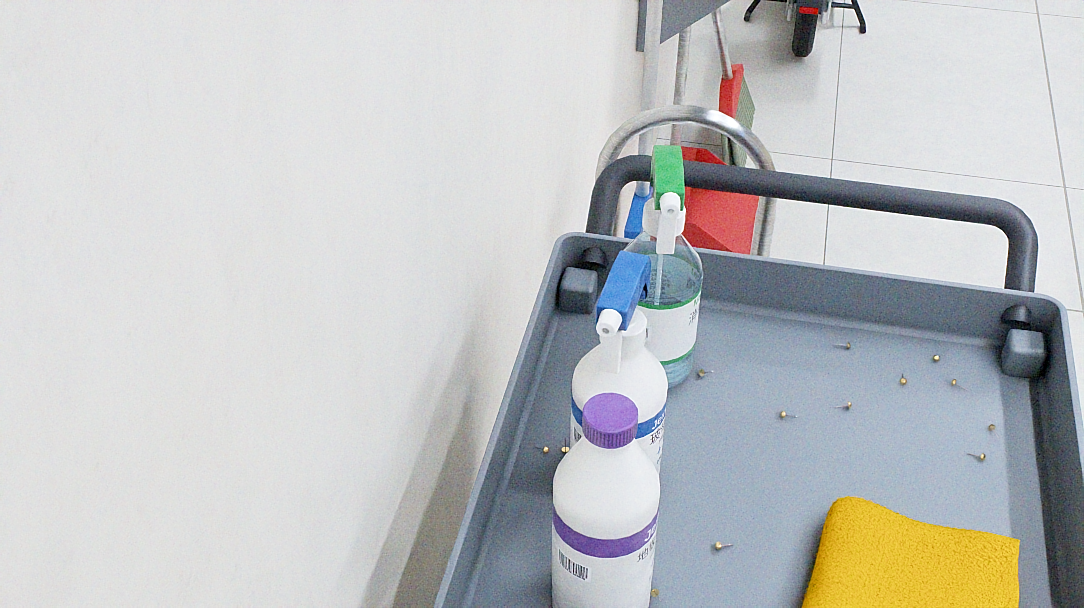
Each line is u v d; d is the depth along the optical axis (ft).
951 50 10.707
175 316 1.940
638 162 3.935
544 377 3.695
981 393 3.650
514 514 3.314
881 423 3.561
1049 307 3.671
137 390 1.852
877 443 3.504
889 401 3.625
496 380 4.622
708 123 5.078
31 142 1.497
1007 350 3.692
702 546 3.238
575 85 5.456
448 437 3.962
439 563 4.097
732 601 3.112
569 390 3.655
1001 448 3.492
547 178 5.089
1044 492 3.375
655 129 9.521
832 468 3.436
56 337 1.613
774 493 3.369
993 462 3.453
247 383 2.265
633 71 7.544
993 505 3.341
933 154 9.560
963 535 3.160
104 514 1.807
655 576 3.168
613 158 5.291
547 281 3.713
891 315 3.822
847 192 3.833
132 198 1.756
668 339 3.510
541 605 3.102
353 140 2.651
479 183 3.883
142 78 1.736
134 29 1.696
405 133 3.020
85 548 1.766
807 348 3.789
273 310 2.339
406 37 2.918
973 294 3.709
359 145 2.694
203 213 1.986
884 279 3.741
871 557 3.092
